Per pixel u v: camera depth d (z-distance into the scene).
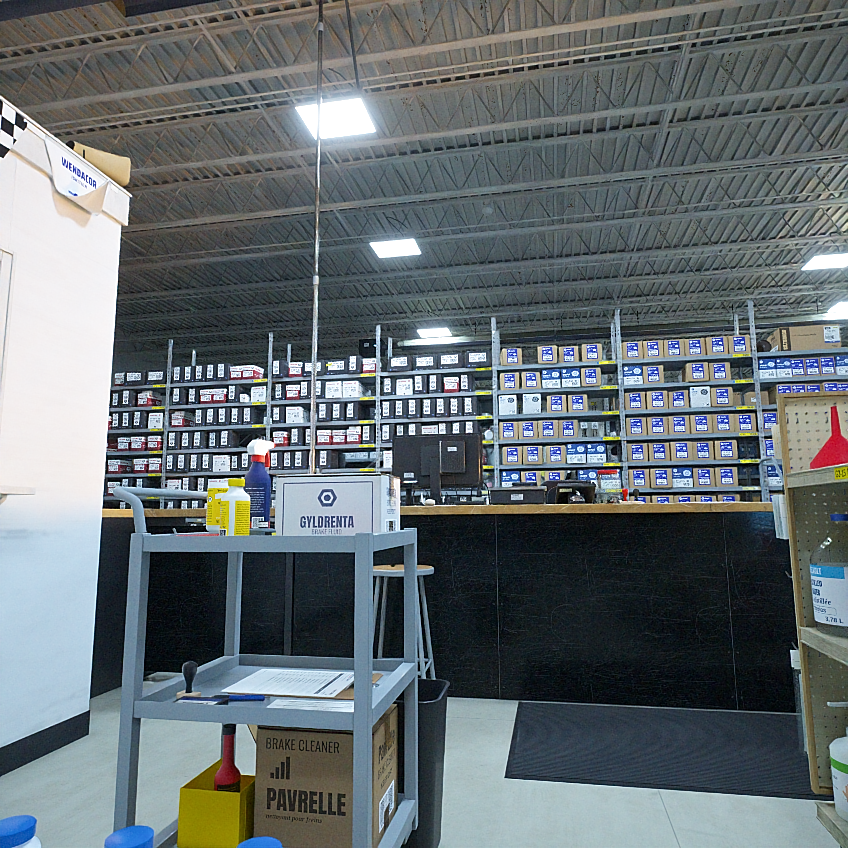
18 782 2.157
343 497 1.501
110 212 2.850
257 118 6.532
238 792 1.471
